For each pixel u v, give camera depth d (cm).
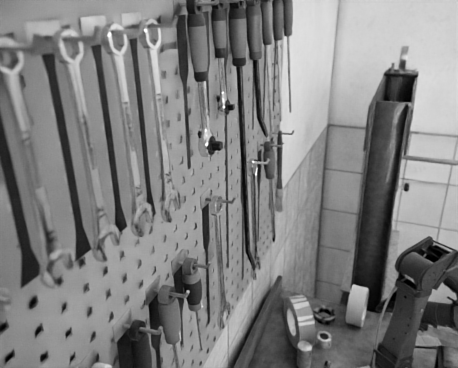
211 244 96.3
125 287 66.3
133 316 69.8
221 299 96.4
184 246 83.5
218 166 93.7
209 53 81.9
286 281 190.3
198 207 86.9
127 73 59.3
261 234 134.0
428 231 238.6
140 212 59.8
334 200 250.5
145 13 61.5
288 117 154.3
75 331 57.1
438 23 202.0
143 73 62.7
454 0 197.1
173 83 71.0
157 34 59.3
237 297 123.6
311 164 207.9
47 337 52.6
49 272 45.8
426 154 224.0
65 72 49.0
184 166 78.6
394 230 220.3
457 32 200.9
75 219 53.6
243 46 85.8
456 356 121.9
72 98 46.5
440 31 202.9
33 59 44.9
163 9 65.5
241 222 114.0
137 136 63.4
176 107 72.9
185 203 81.2
